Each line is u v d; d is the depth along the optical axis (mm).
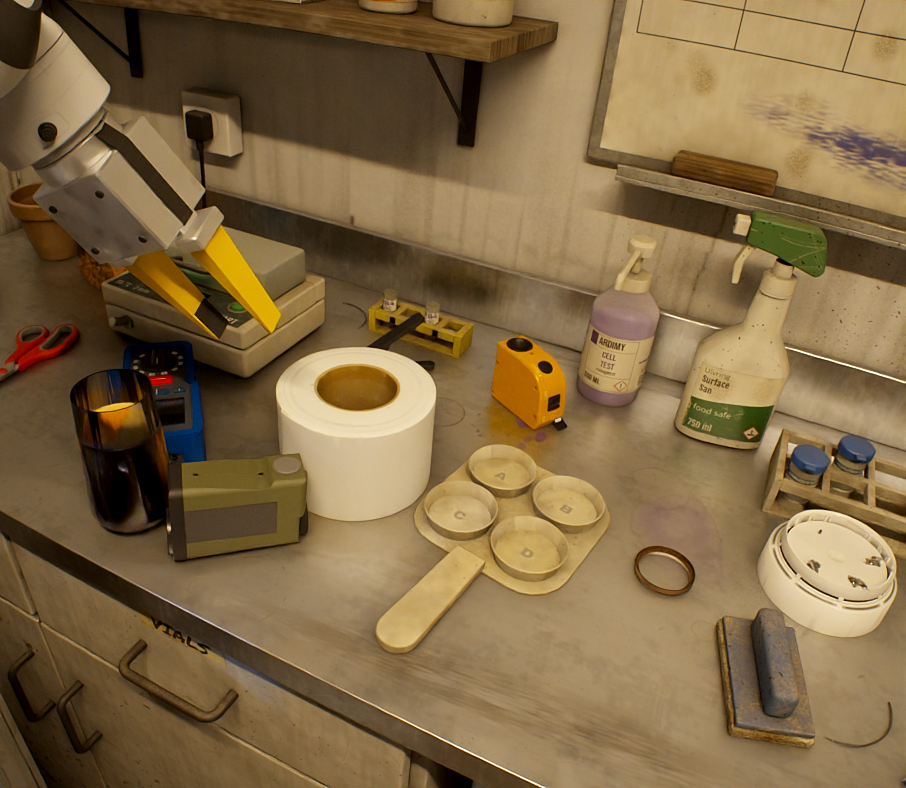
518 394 859
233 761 761
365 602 633
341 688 564
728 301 903
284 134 1064
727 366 803
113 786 1011
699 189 793
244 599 625
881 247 797
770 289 761
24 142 446
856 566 657
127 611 692
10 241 1157
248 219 1153
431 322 977
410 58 928
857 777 529
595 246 943
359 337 997
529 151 920
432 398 709
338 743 636
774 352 789
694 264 899
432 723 546
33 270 1081
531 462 781
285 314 910
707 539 731
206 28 1034
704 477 810
